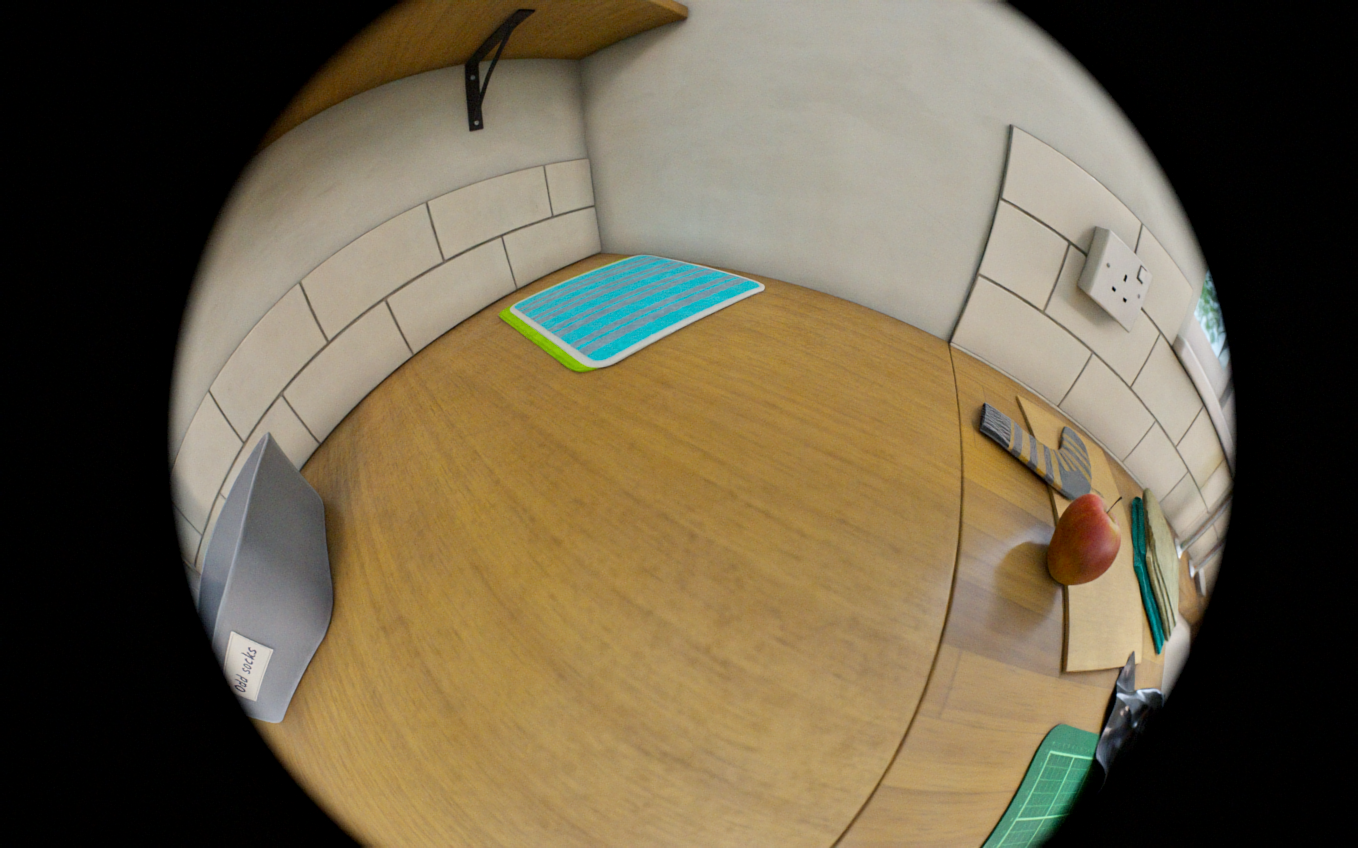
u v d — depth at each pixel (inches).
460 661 3.72
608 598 5.01
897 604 4.66
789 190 11.37
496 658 3.95
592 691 3.82
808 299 13.41
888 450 7.23
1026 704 2.15
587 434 7.70
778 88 7.39
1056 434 7.26
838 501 6.31
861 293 13.14
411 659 3.38
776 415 8.09
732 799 2.48
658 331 10.79
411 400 9.15
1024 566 4.50
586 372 9.52
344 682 2.06
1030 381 9.27
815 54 5.14
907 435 7.57
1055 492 5.54
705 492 6.56
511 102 7.76
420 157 6.17
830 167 9.50
